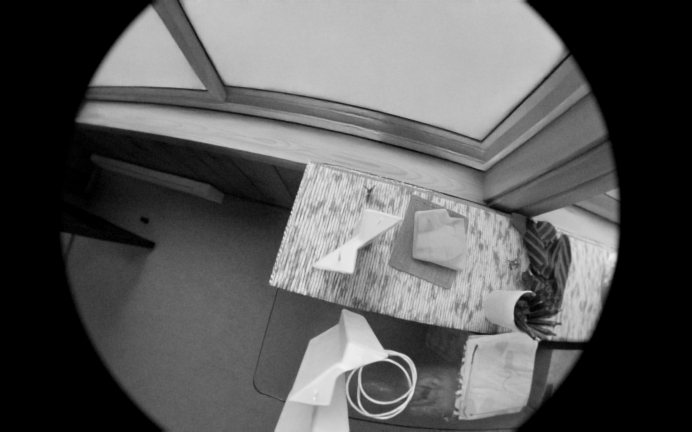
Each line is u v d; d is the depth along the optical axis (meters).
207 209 1.238
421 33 0.301
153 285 1.101
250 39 0.382
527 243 0.426
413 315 0.398
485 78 0.338
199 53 0.403
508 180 0.426
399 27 0.302
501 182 0.451
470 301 0.405
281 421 0.262
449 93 0.400
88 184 1.213
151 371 0.958
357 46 0.358
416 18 0.279
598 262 0.425
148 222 1.207
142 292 1.086
